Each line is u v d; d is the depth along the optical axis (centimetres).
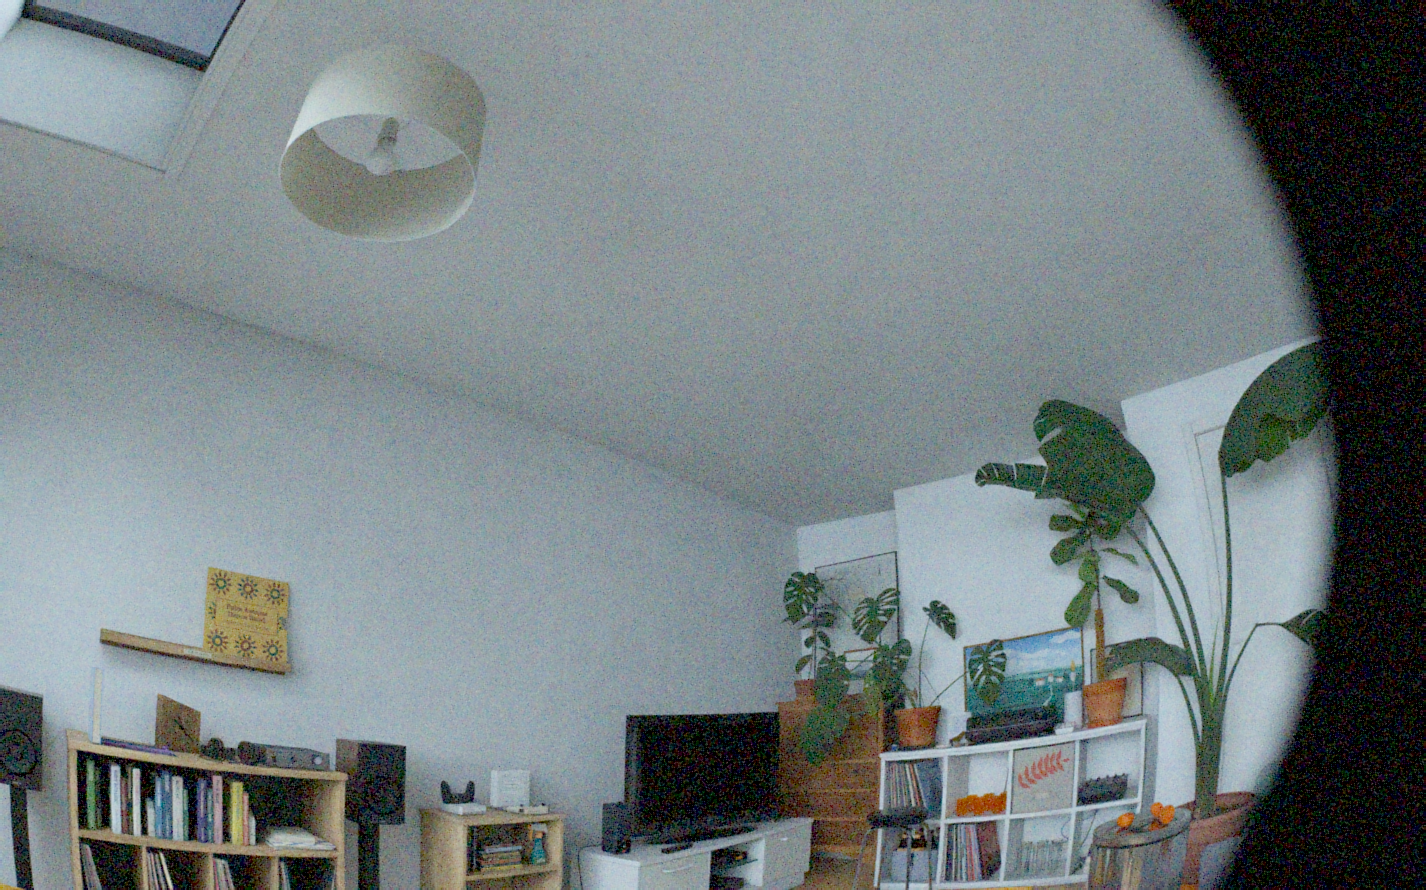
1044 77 110.0
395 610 275.4
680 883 273.3
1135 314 189.7
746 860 320.3
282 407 262.6
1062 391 253.1
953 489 364.7
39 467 193.1
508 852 248.7
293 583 249.9
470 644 294.2
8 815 153.9
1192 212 131.9
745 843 324.3
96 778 159.4
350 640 259.5
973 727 317.9
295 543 254.2
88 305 214.3
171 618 215.6
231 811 186.7
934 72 119.1
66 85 141.4
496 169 170.9
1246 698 170.5
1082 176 136.3
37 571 185.8
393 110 108.5
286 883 187.2
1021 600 316.9
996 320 210.9
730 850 321.2
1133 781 233.9
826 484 396.3
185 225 191.8
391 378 299.1
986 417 287.8
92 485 205.9
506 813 258.4
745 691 408.3
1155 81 95.7
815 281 207.8
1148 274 166.6
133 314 226.7
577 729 319.9
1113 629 269.4
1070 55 100.8
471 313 246.8
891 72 122.3
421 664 276.9
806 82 130.4
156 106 162.1
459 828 234.7
